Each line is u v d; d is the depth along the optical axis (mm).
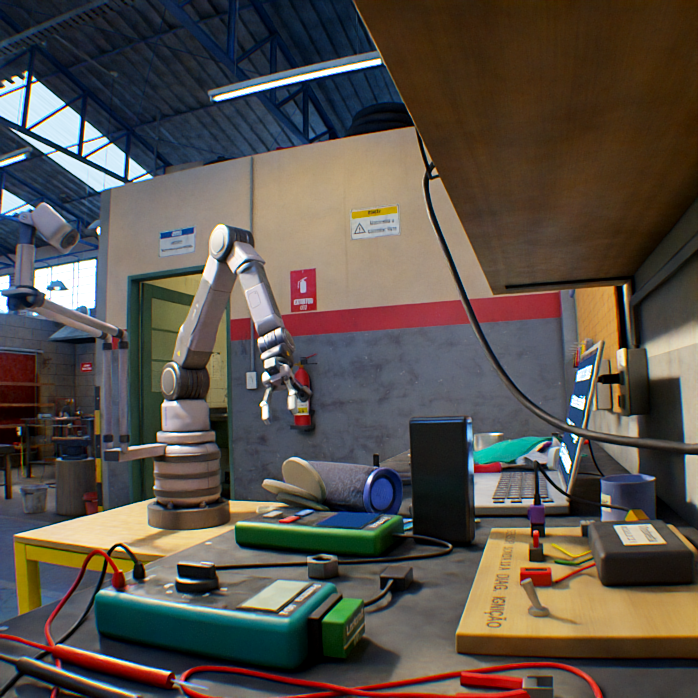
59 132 7429
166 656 357
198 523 1252
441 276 3753
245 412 4112
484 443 1517
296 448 3966
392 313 3835
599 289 1344
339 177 4042
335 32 5808
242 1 5331
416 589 494
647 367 907
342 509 802
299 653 339
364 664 347
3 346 8839
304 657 345
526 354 3541
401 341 3800
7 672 318
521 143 436
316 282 4026
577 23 279
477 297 3668
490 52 310
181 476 1270
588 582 430
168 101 6912
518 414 3525
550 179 514
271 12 5485
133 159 8131
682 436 697
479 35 294
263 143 7836
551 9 268
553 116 389
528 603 398
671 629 323
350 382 3885
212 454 1319
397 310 3826
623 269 919
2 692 290
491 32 291
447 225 3769
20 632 381
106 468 4475
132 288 4559
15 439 8895
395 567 520
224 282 1277
